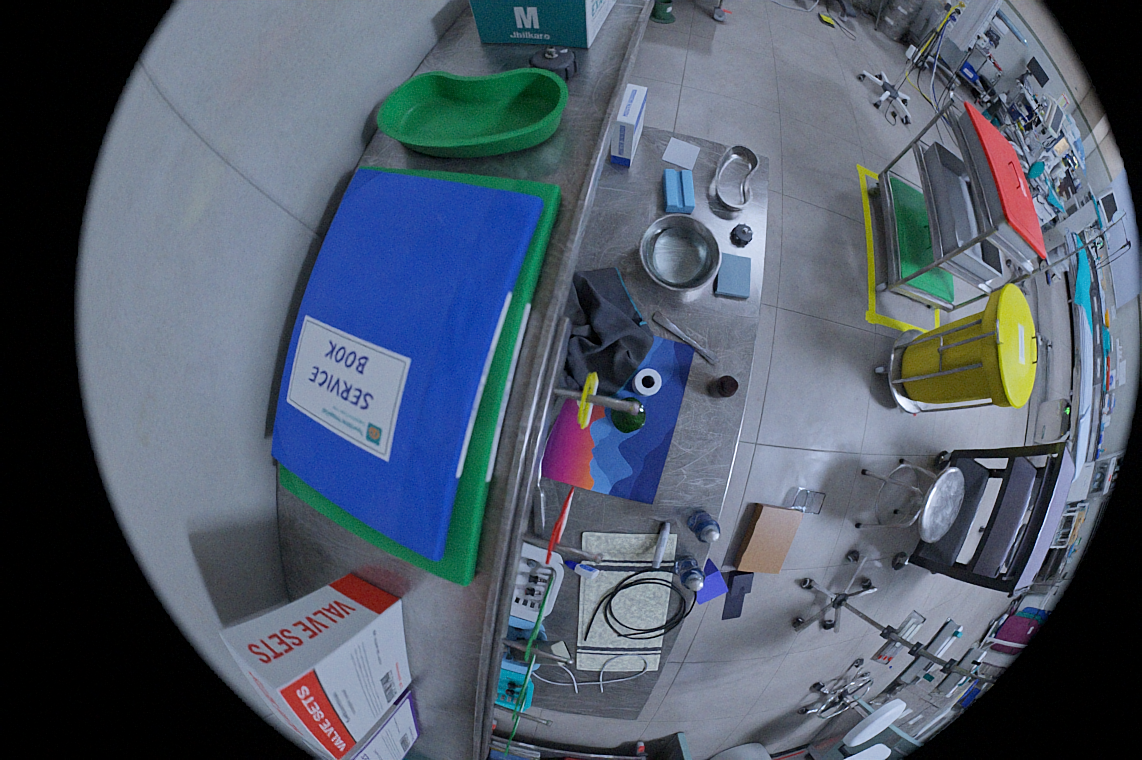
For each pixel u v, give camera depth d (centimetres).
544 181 29.0
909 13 187.4
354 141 28.4
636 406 25.9
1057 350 159.0
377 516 19.7
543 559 59.5
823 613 117.5
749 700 110.9
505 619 21.9
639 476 67.7
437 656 19.4
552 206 26.4
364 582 20.7
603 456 68.5
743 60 202.4
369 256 23.8
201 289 13.9
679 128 185.4
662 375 72.1
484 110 30.4
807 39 215.7
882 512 139.7
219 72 8.7
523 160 29.4
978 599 105.3
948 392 106.6
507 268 23.7
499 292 23.3
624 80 30.9
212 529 11.6
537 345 26.1
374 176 25.4
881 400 153.8
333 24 17.8
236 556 13.5
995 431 145.9
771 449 149.4
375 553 21.8
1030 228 70.9
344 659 10.5
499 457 24.3
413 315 22.9
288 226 22.9
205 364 14.7
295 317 26.1
